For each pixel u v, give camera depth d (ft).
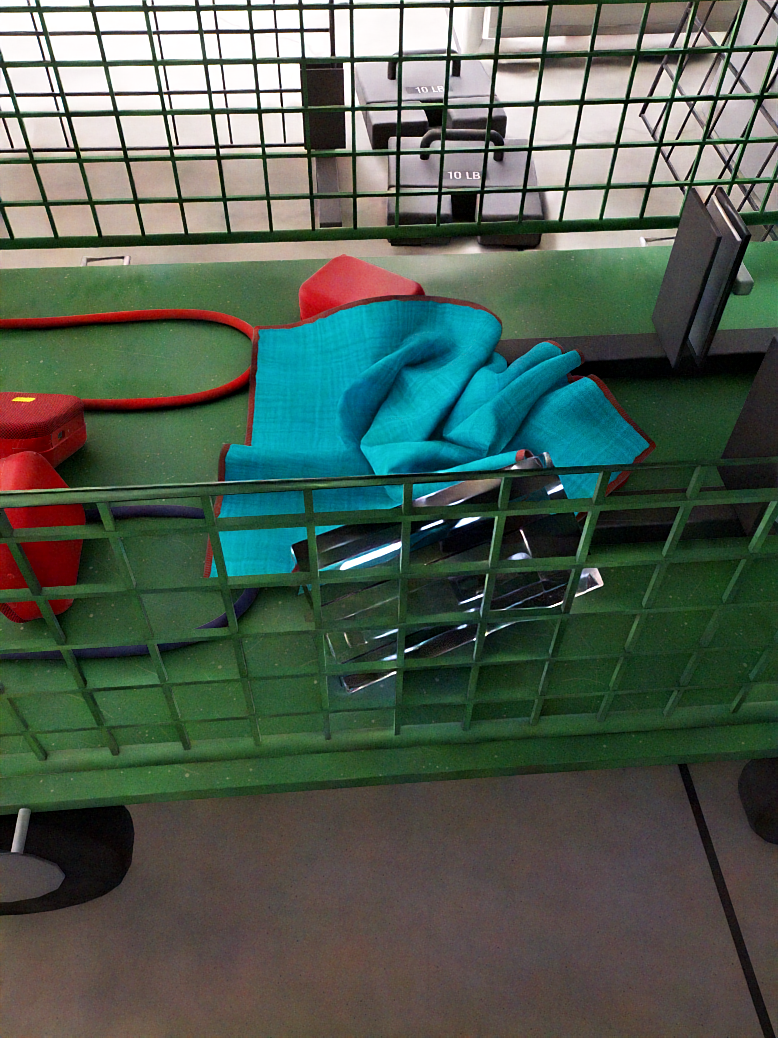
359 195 2.388
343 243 3.842
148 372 2.229
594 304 2.437
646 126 4.523
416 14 5.423
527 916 2.070
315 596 1.165
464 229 2.483
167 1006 1.941
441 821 2.210
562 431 1.889
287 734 1.486
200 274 2.500
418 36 5.220
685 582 1.832
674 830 2.205
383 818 2.213
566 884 2.117
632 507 1.077
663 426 2.130
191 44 5.100
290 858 2.147
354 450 1.905
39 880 1.869
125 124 4.486
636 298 2.456
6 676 1.668
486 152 2.327
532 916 2.070
